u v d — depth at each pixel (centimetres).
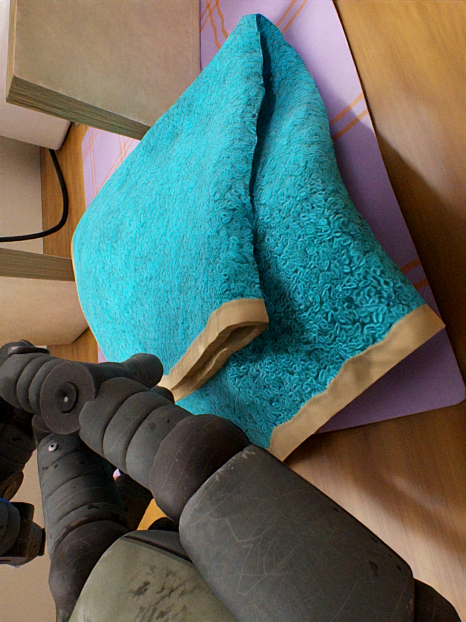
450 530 13.2
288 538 6.7
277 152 14.5
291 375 12.8
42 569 47.7
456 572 13.0
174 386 18.2
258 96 16.9
